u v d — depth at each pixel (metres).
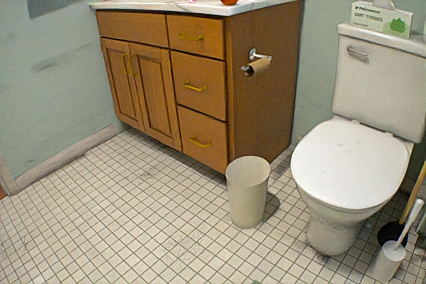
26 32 1.217
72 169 1.615
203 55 1.102
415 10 0.939
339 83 1.126
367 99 1.075
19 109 1.335
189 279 1.048
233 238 1.197
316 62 1.369
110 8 1.307
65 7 1.326
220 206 1.348
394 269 0.913
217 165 1.336
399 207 1.254
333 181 0.814
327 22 1.231
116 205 1.375
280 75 1.328
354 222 0.842
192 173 1.547
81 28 1.449
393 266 0.901
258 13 1.041
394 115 1.025
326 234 1.025
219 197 1.396
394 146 0.931
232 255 1.129
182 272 1.074
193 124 1.312
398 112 1.007
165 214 1.321
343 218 0.805
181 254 1.142
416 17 0.951
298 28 1.311
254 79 1.175
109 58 1.561
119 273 1.070
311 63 1.390
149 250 1.161
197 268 1.087
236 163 1.207
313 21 1.274
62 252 1.143
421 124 0.961
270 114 1.382
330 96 1.405
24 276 1.025
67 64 1.467
